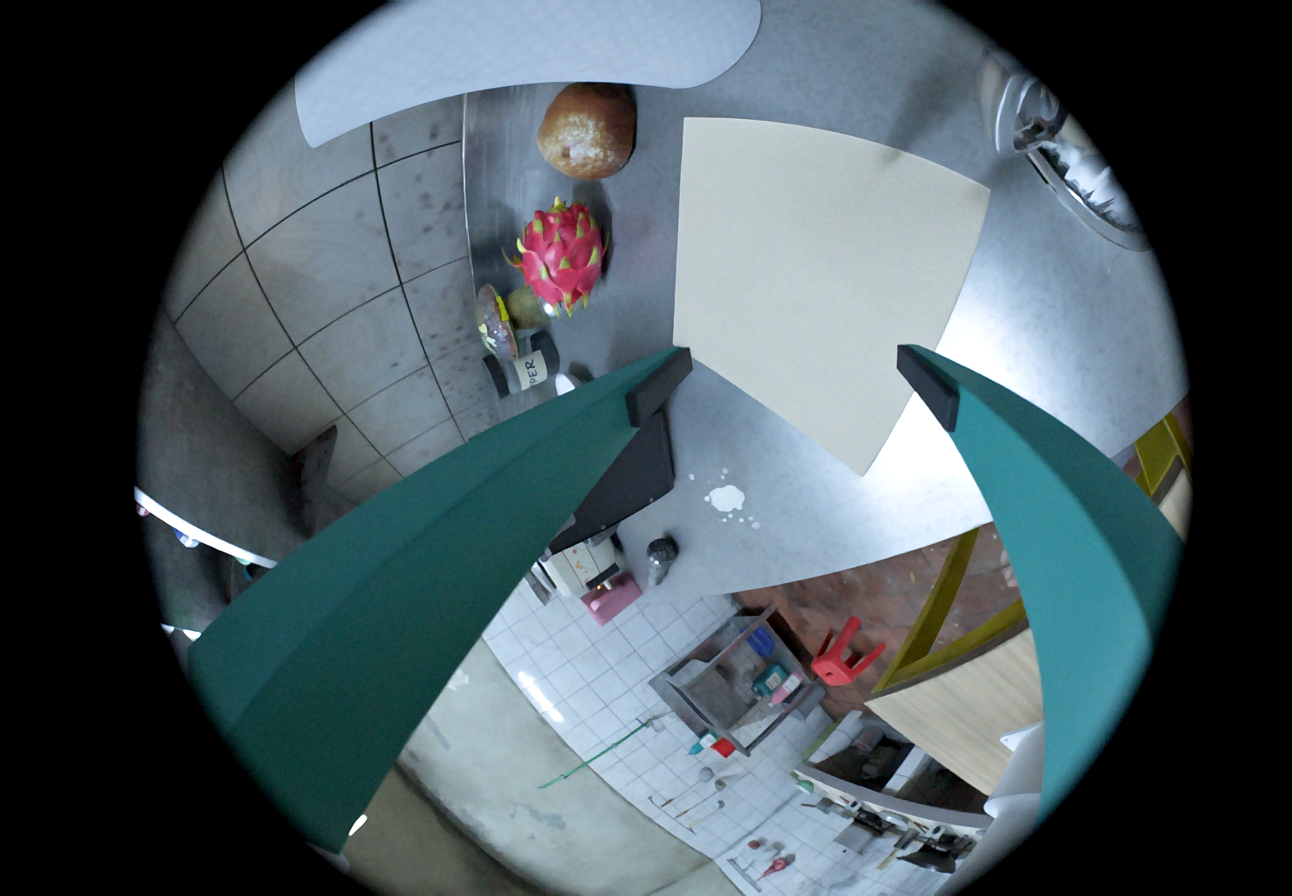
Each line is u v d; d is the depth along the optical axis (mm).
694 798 1732
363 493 679
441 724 1563
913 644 324
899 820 758
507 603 2083
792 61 96
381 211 272
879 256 141
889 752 1503
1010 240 81
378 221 280
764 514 339
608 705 1959
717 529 430
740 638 1911
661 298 301
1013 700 128
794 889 783
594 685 2000
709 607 2423
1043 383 97
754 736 2050
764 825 1632
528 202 393
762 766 1938
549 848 1270
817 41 76
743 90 130
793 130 130
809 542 303
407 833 702
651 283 300
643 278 305
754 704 2119
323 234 225
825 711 2230
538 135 198
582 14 57
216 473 167
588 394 54
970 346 126
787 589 1871
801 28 73
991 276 99
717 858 1430
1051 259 66
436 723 1553
